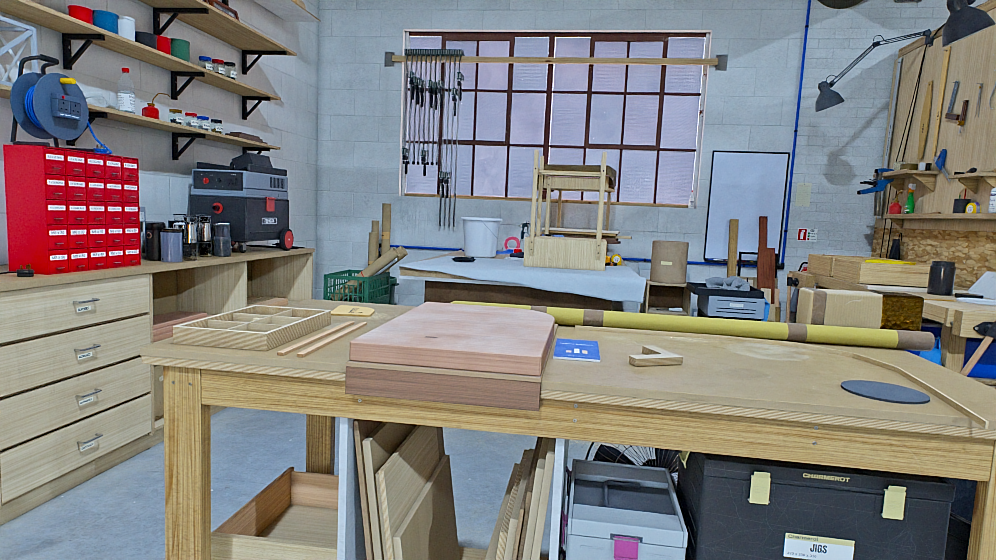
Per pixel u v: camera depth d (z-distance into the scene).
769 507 1.283
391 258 4.637
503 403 1.218
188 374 1.363
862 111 4.951
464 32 5.409
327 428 2.092
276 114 4.889
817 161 5.038
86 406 2.587
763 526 1.289
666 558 1.321
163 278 3.698
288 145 5.108
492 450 3.224
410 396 1.245
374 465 1.425
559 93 5.367
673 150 5.266
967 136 3.828
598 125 5.354
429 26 5.379
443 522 1.788
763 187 5.109
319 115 5.607
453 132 5.544
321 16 5.508
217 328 1.488
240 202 3.758
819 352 1.620
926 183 4.159
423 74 5.528
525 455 1.829
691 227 5.236
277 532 1.819
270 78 4.769
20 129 2.745
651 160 5.320
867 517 1.256
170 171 3.714
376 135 5.550
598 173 3.781
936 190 4.128
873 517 1.254
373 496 1.418
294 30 5.094
